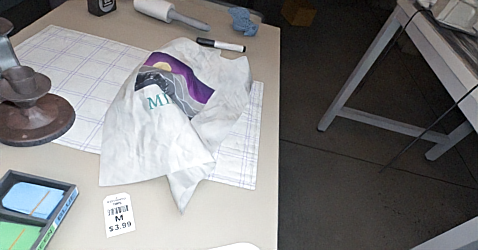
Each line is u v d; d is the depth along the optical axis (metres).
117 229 0.354
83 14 0.691
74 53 0.576
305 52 2.573
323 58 2.571
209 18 0.834
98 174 0.402
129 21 0.718
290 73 2.251
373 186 1.590
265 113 0.583
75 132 0.442
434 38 0.931
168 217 0.381
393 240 1.368
